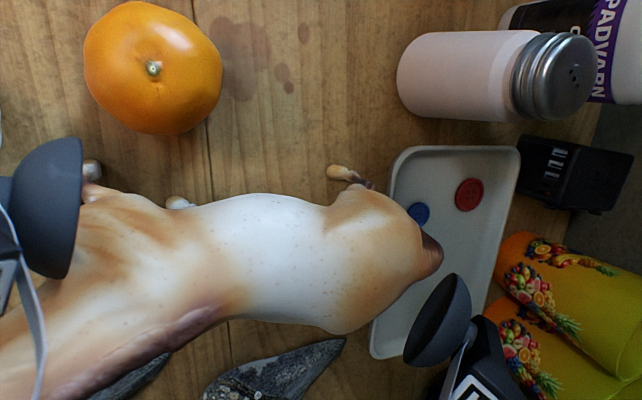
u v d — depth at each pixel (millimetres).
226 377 254
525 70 148
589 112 321
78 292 88
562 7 203
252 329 260
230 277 104
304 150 227
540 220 348
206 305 99
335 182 244
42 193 77
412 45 219
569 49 140
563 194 259
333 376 311
